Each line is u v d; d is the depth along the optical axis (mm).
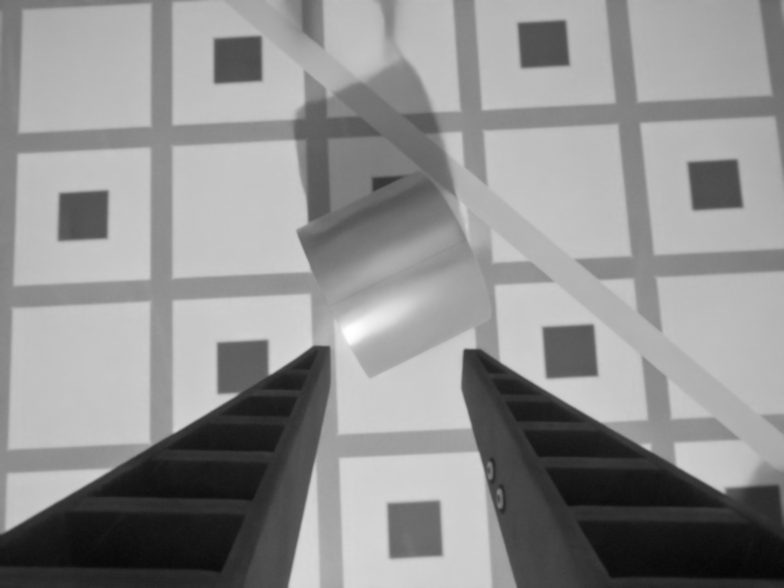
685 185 237
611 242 234
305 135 241
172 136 242
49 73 246
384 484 223
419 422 226
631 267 233
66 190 240
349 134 241
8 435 228
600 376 227
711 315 230
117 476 61
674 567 57
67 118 244
